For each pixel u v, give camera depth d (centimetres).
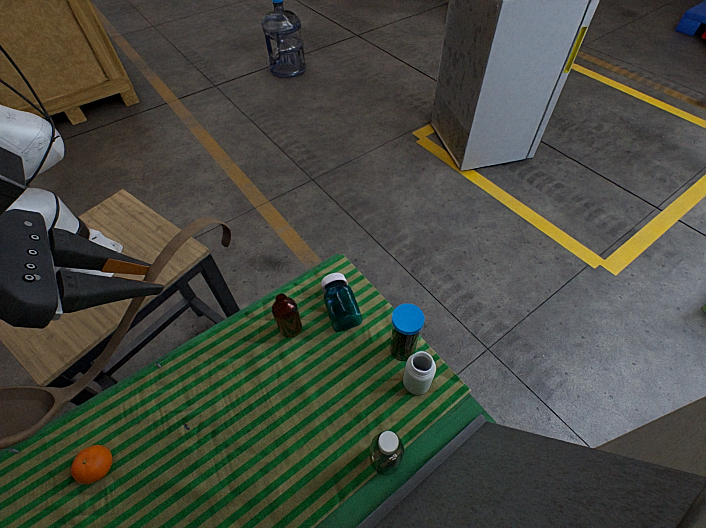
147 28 342.1
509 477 46.8
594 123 246.8
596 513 35.4
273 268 182.2
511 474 47.1
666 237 189.6
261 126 250.7
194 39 327.6
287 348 71.5
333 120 253.4
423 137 240.8
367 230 195.5
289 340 72.5
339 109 261.0
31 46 220.0
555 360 152.9
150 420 64.2
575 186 212.3
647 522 31.9
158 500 57.3
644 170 219.2
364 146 236.5
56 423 64.3
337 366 69.3
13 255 31.7
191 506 56.8
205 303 155.2
